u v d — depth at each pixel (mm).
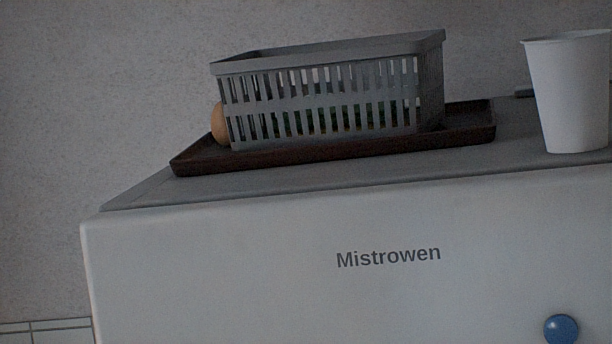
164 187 1459
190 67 2000
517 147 1415
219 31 1983
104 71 2026
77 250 2082
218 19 1980
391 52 1489
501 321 1272
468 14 1913
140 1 1997
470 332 1279
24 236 2094
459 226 1264
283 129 1548
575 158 1301
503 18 1905
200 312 1325
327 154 1483
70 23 2023
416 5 1924
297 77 1529
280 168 1486
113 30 2012
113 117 2035
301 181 1379
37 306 2110
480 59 1920
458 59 1926
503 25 1906
